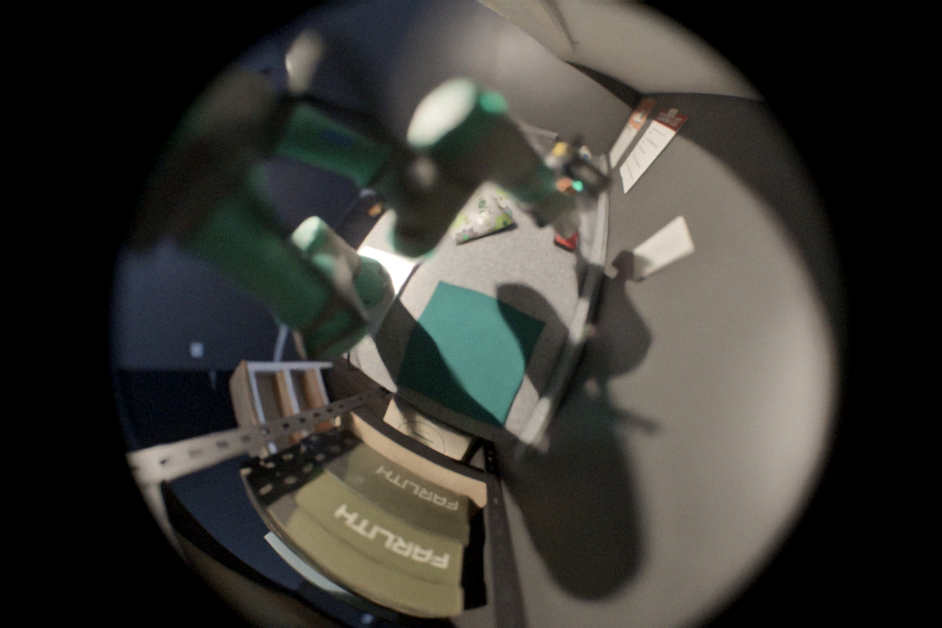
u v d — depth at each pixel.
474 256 0.348
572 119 0.283
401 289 0.337
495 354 0.323
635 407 0.119
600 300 0.281
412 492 0.211
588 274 0.333
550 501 0.140
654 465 0.061
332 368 1.205
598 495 0.092
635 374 0.139
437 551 0.103
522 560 0.080
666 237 0.112
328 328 0.131
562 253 0.351
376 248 0.352
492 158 0.075
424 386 0.315
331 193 1.026
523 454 0.256
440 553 0.101
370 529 0.095
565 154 0.097
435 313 0.331
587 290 0.313
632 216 0.207
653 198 0.133
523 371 0.318
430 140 0.053
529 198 0.137
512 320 0.331
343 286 0.146
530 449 0.257
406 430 0.550
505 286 0.340
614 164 0.289
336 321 0.138
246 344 0.658
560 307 0.336
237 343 0.532
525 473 0.235
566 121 0.311
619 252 0.248
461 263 0.346
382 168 0.100
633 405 0.123
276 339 1.104
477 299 0.334
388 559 0.061
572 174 0.116
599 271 0.295
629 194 0.215
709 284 0.055
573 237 0.336
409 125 0.518
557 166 0.113
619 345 0.187
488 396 0.315
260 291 0.052
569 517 0.097
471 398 0.314
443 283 0.336
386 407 1.178
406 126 0.525
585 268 0.348
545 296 0.339
